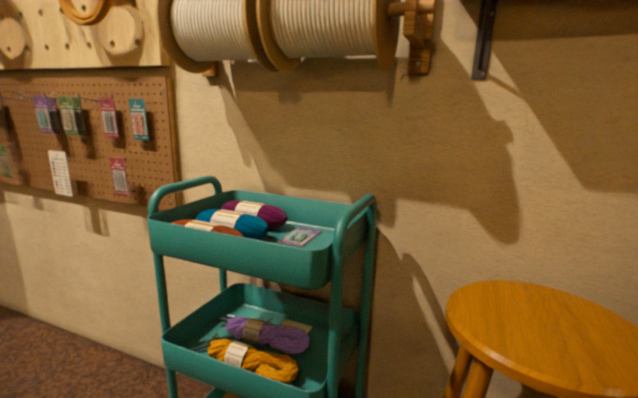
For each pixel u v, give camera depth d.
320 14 0.626
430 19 0.717
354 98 0.831
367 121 0.832
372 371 0.996
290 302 1.007
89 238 1.351
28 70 1.254
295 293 1.033
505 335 0.552
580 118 0.675
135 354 1.418
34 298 1.618
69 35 1.085
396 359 0.957
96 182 1.220
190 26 0.732
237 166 1.005
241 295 1.070
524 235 0.761
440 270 0.851
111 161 1.093
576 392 0.454
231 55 0.764
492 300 0.654
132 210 1.219
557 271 0.753
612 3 0.619
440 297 0.867
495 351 0.514
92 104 1.136
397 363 0.958
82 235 1.364
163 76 1.030
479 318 0.596
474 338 0.543
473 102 0.738
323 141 0.887
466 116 0.749
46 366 1.356
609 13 0.624
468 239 0.808
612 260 0.710
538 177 0.725
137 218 1.219
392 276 0.903
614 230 0.697
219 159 1.023
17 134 1.330
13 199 1.489
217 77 0.960
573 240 0.728
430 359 0.918
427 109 0.775
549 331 0.565
